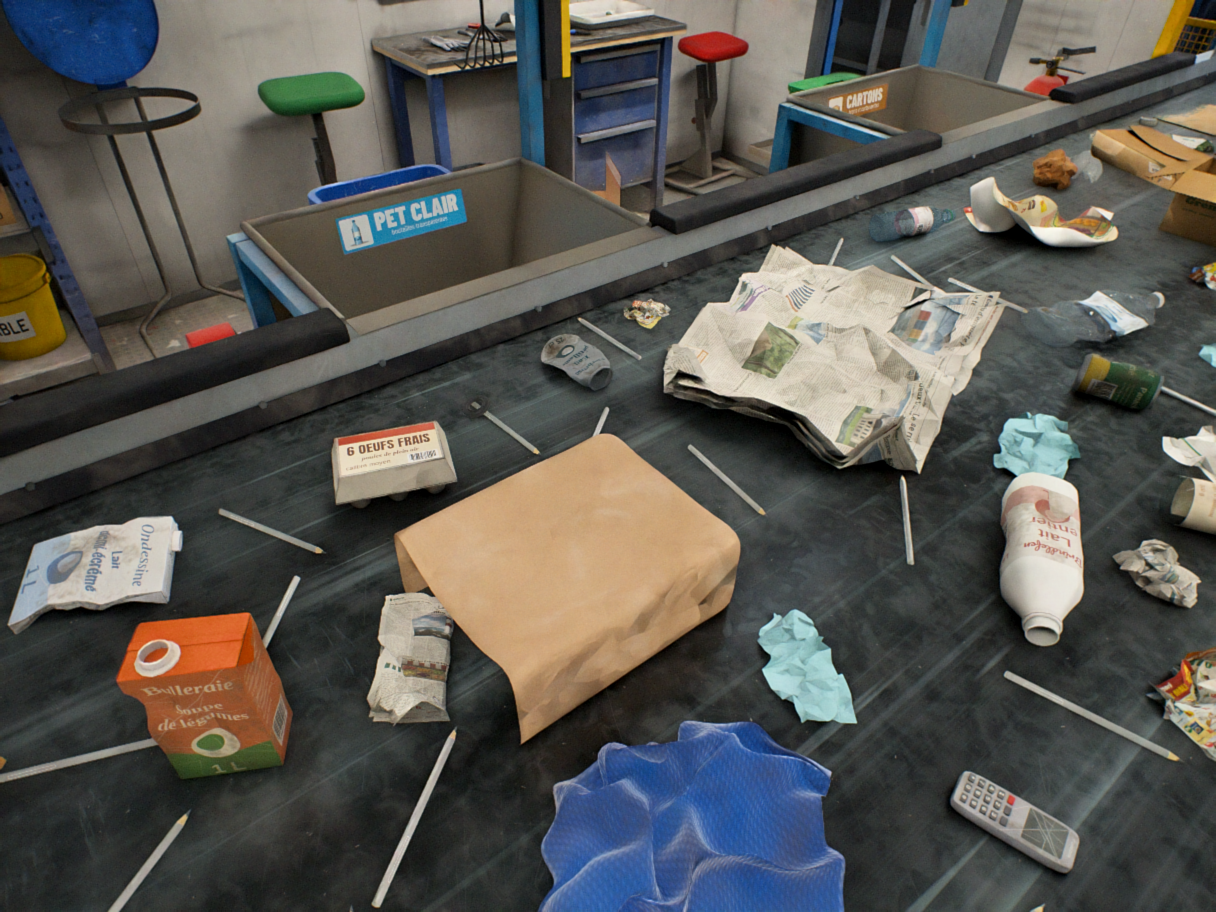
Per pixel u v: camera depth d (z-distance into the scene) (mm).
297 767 762
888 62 6239
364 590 934
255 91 2996
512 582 837
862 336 1349
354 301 1735
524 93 1750
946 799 753
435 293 1346
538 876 690
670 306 1483
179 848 701
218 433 1130
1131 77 2498
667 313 1461
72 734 783
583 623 766
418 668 829
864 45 6343
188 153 2962
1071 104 2343
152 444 1085
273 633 883
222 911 663
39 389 2648
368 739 787
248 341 1160
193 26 2769
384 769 763
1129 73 2514
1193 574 983
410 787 750
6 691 819
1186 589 966
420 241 1777
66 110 2477
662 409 1229
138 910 662
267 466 1103
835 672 861
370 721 802
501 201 1865
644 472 941
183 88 2845
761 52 4224
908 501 1078
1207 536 1039
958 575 975
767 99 4312
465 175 1781
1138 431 1214
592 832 711
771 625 891
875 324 1448
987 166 2118
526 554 866
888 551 1004
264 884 680
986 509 1069
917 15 5396
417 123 3459
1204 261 1691
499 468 1111
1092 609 938
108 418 1050
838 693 837
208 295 3276
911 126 2686
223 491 1061
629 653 823
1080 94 2336
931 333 1403
